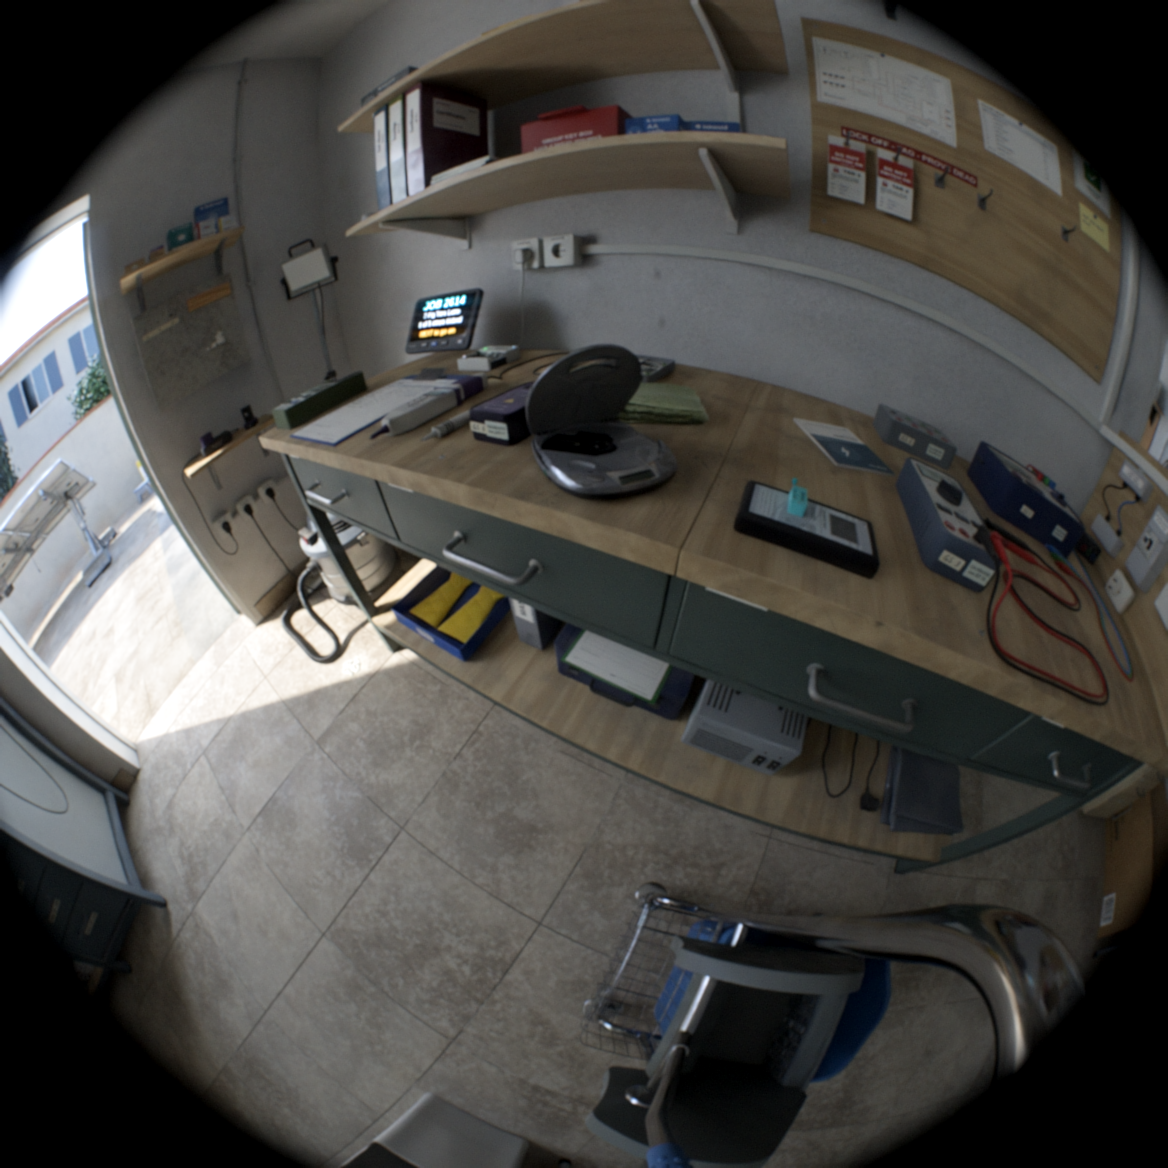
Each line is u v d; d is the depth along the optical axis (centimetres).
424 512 49.9
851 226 37.6
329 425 55.5
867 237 37.4
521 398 43.3
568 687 92.1
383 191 44.1
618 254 65.8
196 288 50.5
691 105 31.4
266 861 63.2
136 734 77.0
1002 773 24.7
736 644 36.8
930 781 59.9
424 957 54.4
